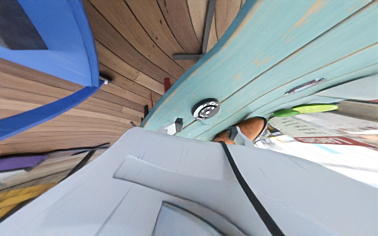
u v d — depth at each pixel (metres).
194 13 0.475
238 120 0.295
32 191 1.193
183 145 0.074
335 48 0.130
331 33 0.109
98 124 1.022
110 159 0.055
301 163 0.063
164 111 0.143
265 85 0.152
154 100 0.998
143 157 0.060
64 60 0.399
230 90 0.139
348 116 2.206
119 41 0.485
